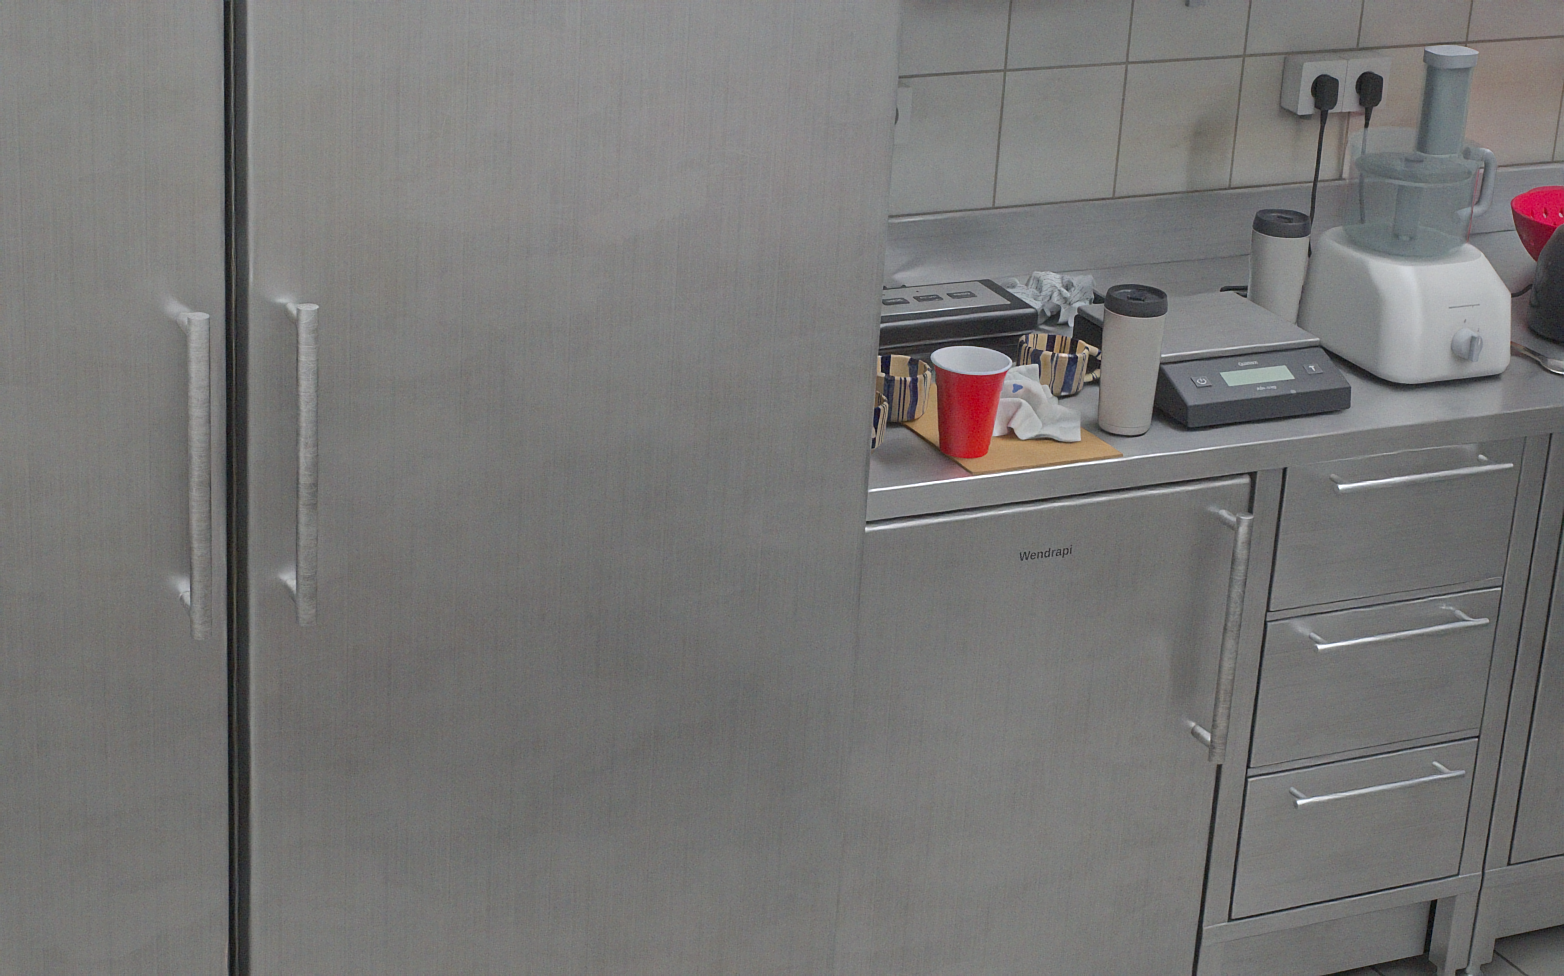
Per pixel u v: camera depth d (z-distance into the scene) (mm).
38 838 3218
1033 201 4483
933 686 3847
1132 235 4558
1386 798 4264
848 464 3494
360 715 3334
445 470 3275
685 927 3621
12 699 3151
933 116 4360
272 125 3058
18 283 3002
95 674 3182
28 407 3050
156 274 3060
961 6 4318
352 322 3169
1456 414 4048
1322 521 4039
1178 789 4082
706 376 3374
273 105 3051
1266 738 4129
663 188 3271
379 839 3398
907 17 4287
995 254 4465
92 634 3165
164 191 3034
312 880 3380
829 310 3412
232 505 3255
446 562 3314
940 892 3967
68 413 3070
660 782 3534
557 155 3204
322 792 3347
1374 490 4060
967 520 3781
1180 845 4118
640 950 3605
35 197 2980
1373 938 4420
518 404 3285
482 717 3401
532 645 3397
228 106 3103
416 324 3201
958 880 3973
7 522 3083
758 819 3613
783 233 3353
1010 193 4461
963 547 3792
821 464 3478
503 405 3278
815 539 3510
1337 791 4220
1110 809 4043
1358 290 4165
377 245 3151
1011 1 4350
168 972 3341
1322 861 4253
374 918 3431
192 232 3061
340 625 3285
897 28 3327
